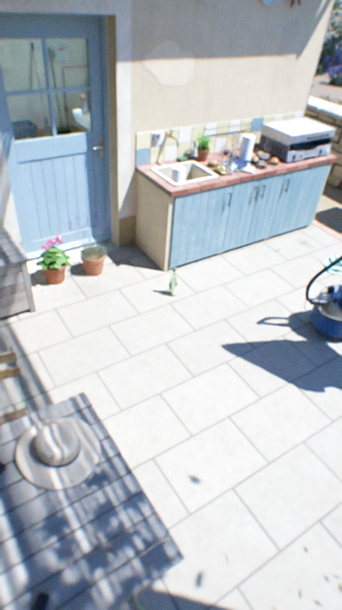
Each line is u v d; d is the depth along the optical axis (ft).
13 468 5.612
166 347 10.925
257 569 7.029
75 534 5.026
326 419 9.489
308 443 8.977
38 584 4.632
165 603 6.569
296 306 12.616
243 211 13.800
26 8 9.028
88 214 13.795
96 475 5.616
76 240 14.103
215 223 13.395
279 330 11.729
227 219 13.625
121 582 4.672
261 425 9.250
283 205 14.793
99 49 10.957
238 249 14.932
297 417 9.478
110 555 4.875
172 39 11.167
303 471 8.460
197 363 10.560
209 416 9.348
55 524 5.098
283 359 10.862
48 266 12.400
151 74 11.417
